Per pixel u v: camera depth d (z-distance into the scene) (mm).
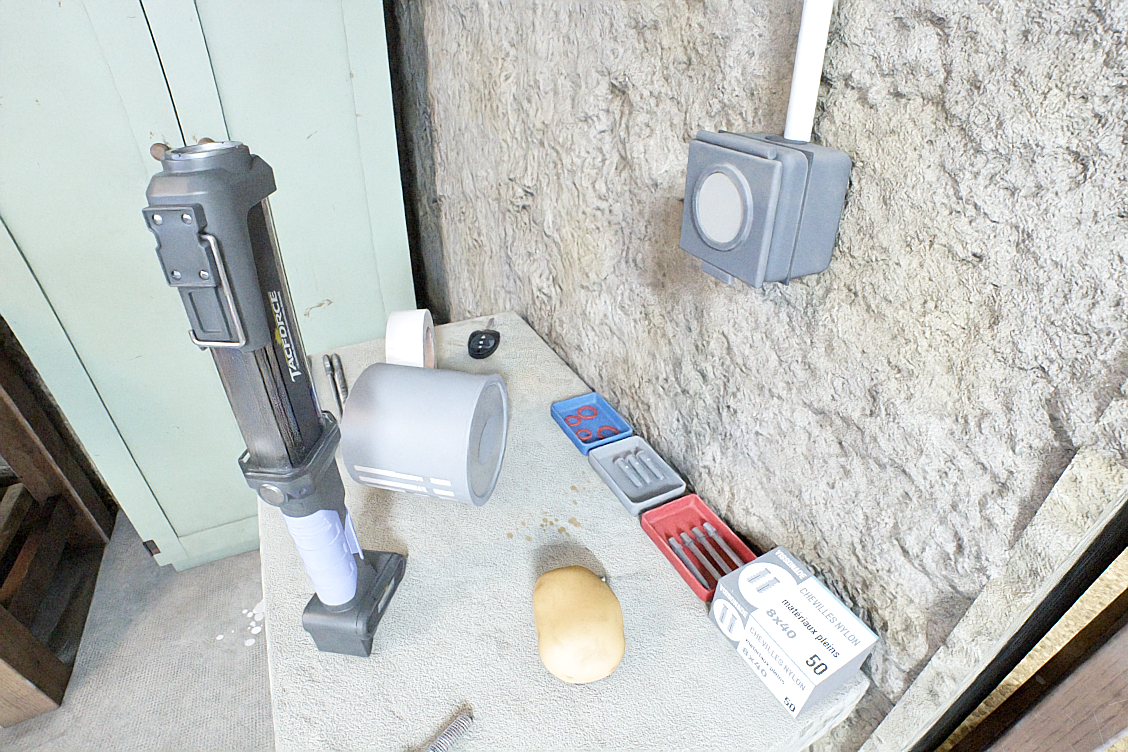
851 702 368
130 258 937
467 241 1046
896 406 316
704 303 464
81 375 981
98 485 1466
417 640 398
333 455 332
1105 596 1312
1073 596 520
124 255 930
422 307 1695
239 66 876
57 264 884
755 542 479
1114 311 208
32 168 808
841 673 344
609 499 533
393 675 373
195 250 214
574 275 678
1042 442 248
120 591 1283
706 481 523
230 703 1068
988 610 285
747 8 335
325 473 327
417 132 1280
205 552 1306
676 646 399
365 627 367
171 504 1209
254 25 856
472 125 902
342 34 927
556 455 587
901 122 269
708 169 312
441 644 397
